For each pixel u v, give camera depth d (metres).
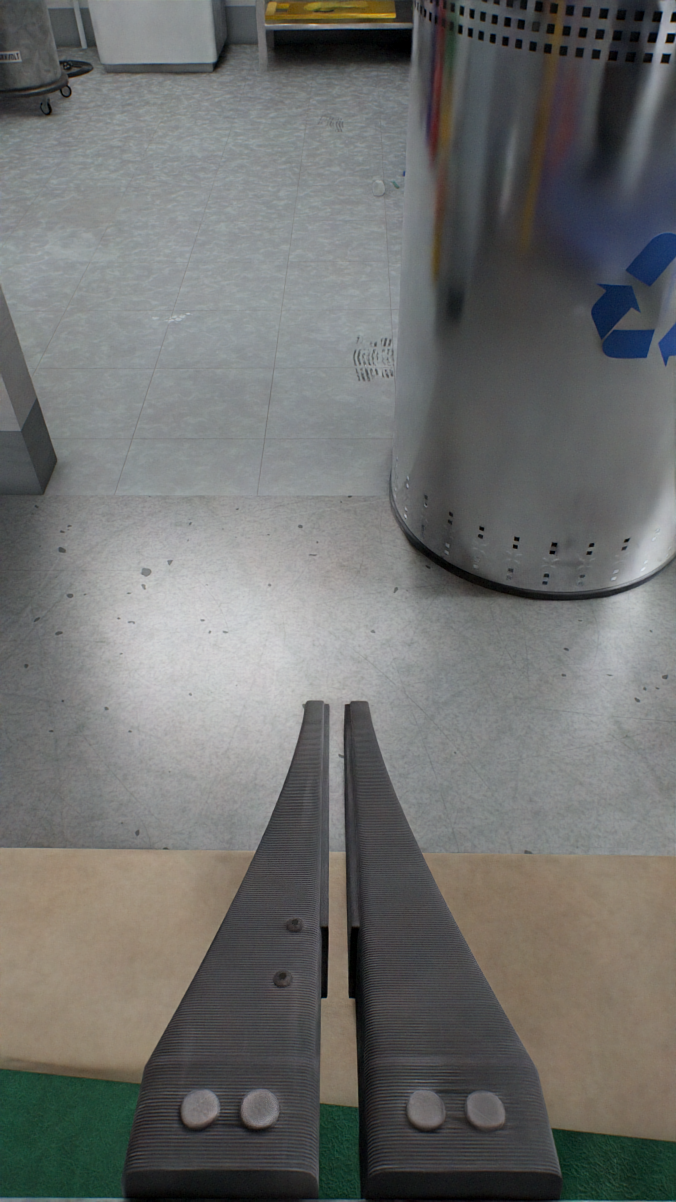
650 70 0.884
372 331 2.155
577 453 1.251
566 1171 0.189
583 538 1.375
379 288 2.320
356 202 2.744
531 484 1.312
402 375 1.419
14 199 2.805
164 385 1.992
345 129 3.245
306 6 3.777
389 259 2.446
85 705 1.339
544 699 1.333
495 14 0.924
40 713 1.329
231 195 2.801
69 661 1.403
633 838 1.165
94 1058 0.209
